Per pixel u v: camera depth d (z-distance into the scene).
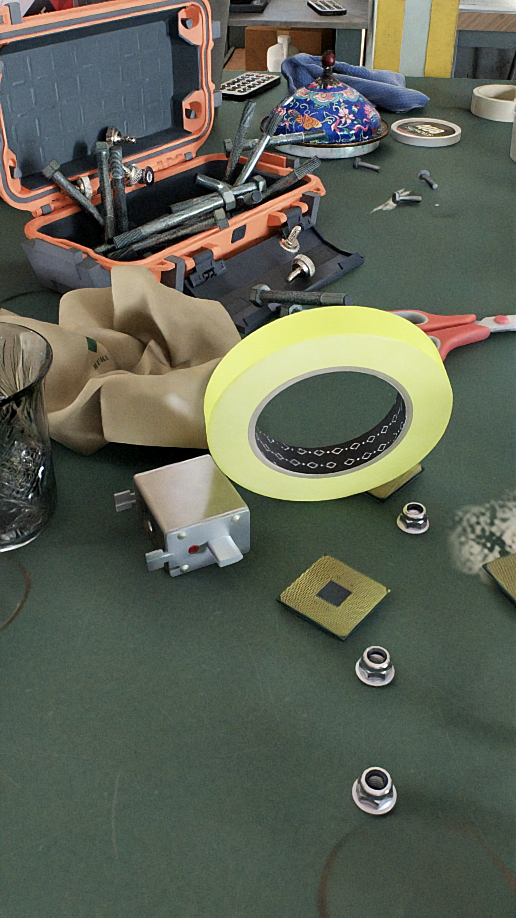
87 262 0.604
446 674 0.369
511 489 0.471
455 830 0.312
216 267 0.641
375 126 0.931
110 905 0.289
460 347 0.597
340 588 0.404
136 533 0.441
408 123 1.012
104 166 0.693
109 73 0.708
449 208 0.810
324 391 0.550
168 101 0.775
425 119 1.020
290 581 0.414
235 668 0.372
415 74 1.323
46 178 0.666
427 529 0.443
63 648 0.380
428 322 0.604
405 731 0.346
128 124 0.747
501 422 0.523
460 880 0.297
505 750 0.339
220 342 0.536
